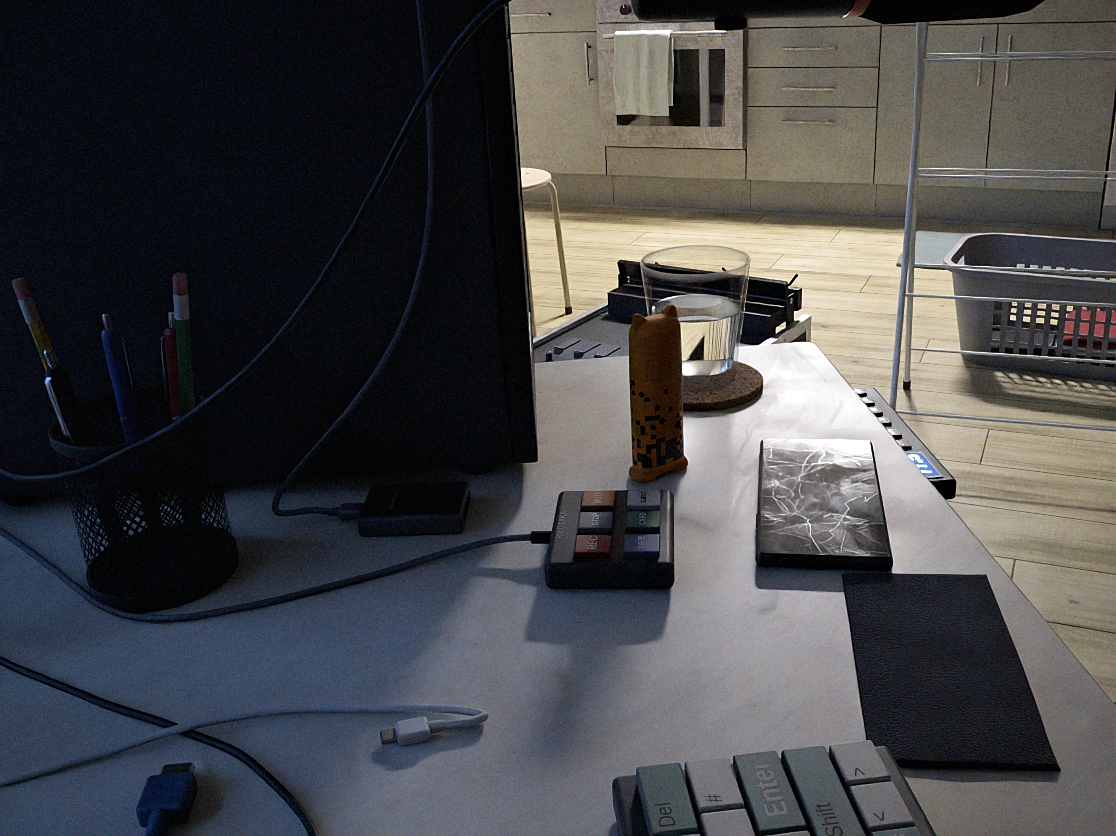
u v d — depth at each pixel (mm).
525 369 689
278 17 604
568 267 4003
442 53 614
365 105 624
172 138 626
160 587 618
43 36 602
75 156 628
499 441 708
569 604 585
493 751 482
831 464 697
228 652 562
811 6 427
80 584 631
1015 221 4176
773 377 858
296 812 451
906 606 562
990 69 3954
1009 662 514
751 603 576
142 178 634
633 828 413
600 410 818
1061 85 3881
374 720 506
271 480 742
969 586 574
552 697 514
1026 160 4020
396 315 672
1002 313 2825
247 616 591
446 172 640
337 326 674
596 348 2599
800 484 675
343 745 491
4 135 622
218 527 664
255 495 722
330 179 639
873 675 513
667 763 434
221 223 646
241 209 644
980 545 615
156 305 664
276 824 449
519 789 460
